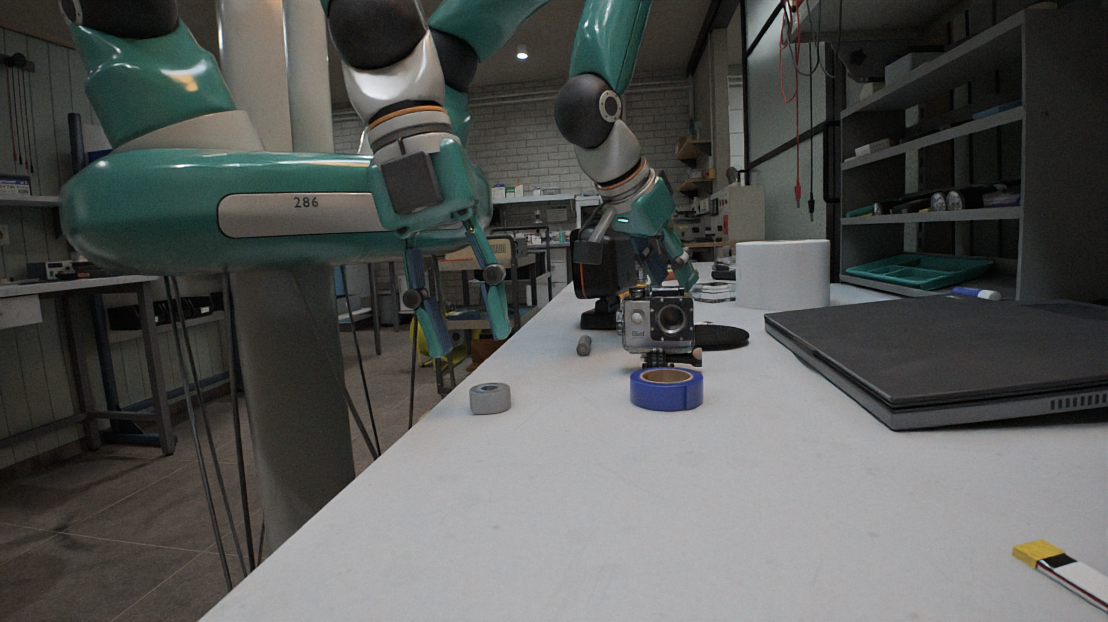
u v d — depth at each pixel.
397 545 0.225
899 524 0.215
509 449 0.327
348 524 0.244
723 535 0.220
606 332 0.706
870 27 0.965
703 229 2.389
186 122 0.491
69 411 2.215
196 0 3.083
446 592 0.193
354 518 0.250
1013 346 0.367
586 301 1.052
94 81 0.468
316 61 0.616
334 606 0.186
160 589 1.287
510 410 0.403
